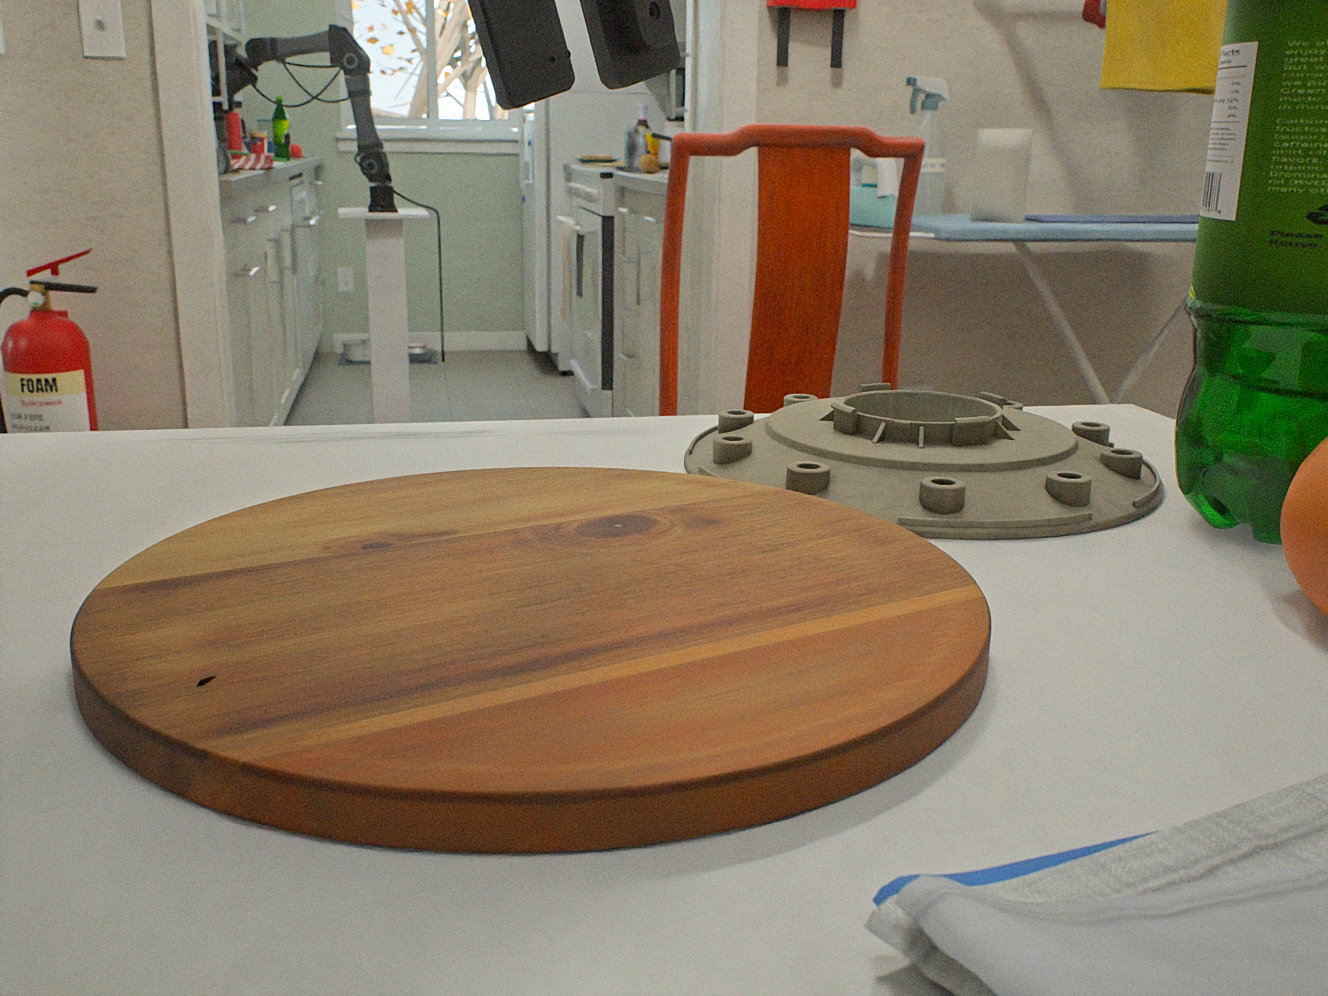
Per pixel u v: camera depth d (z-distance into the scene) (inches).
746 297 101.75
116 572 11.24
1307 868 7.15
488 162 233.59
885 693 9.03
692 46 116.93
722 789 7.86
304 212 199.77
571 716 8.59
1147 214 105.04
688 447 17.49
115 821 7.98
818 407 17.83
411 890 7.31
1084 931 6.36
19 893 7.21
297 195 186.86
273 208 140.86
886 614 10.54
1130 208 106.72
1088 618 11.68
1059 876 7.23
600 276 159.30
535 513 13.21
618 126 207.31
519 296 241.37
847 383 106.03
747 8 95.67
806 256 73.05
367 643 9.76
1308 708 9.88
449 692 8.93
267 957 6.69
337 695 8.85
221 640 9.78
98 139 89.94
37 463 16.49
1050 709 9.79
